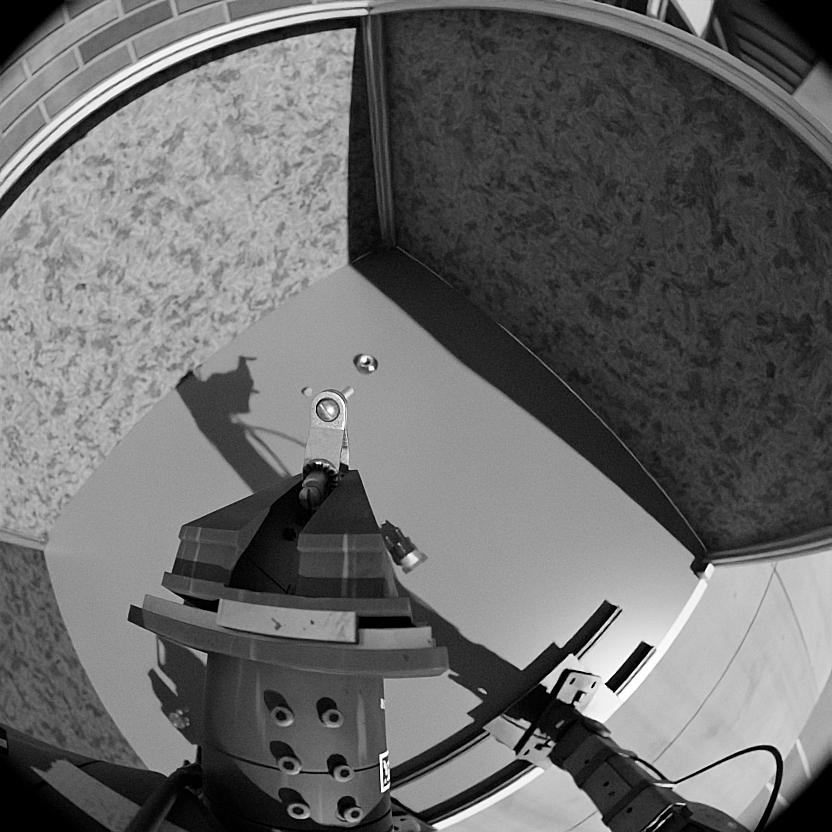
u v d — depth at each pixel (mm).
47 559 402
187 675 361
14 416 261
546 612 433
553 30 140
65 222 198
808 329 141
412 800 270
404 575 466
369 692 70
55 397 344
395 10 190
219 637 61
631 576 444
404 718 361
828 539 139
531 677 385
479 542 486
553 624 423
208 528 88
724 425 316
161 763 225
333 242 652
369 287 699
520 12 137
